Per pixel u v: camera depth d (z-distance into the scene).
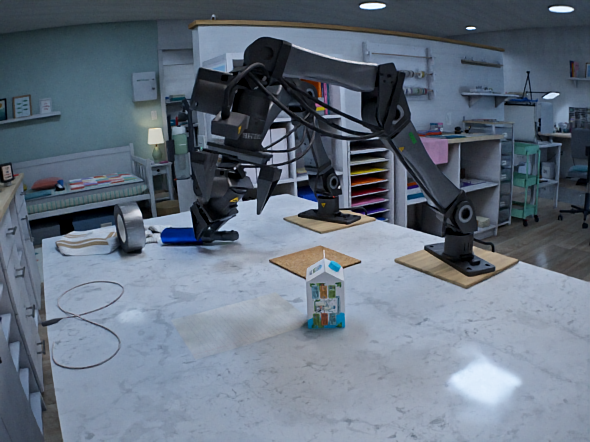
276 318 0.744
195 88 0.672
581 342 0.570
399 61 3.339
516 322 0.661
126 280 0.937
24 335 1.559
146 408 0.509
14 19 3.753
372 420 0.477
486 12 5.258
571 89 5.773
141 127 5.407
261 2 4.826
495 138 3.405
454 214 0.865
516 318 0.673
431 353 0.605
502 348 0.593
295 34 2.844
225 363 0.613
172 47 5.375
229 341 0.673
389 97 0.760
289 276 0.926
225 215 1.113
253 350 0.646
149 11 4.657
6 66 4.333
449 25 6.488
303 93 0.713
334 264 0.698
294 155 2.568
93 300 0.834
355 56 3.129
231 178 1.046
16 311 1.528
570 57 5.644
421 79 3.498
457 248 0.900
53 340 0.671
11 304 1.512
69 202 4.227
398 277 0.886
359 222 1.274
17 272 1.774
